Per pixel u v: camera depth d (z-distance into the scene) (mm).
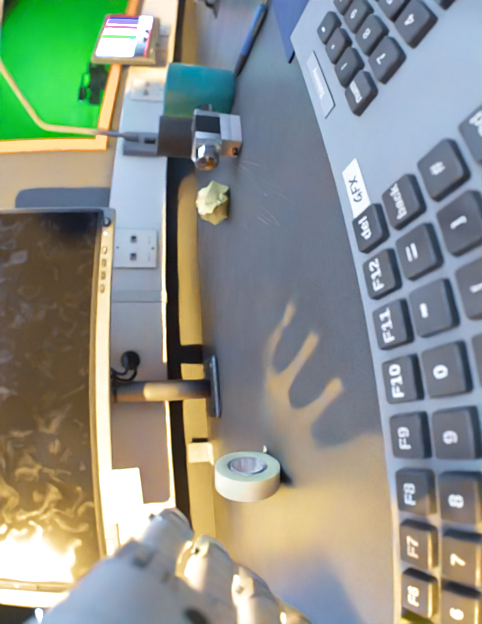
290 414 257
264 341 318
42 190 714
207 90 414
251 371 358
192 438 647
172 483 552
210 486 626
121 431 557
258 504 331
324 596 185
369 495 154
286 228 265
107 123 798
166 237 758
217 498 557
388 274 114
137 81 790
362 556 153
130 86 787
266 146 307
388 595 127
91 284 458
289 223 259
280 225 278
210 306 597
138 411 575
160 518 95
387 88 113
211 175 596
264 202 316
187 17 1047
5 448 365
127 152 708
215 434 563
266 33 297
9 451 366
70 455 387
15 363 400
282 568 260
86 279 458
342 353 187
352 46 130
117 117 825
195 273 750
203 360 678
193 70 405
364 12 114
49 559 336
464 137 80
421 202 100
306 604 209
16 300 423
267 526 302
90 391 417
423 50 93
